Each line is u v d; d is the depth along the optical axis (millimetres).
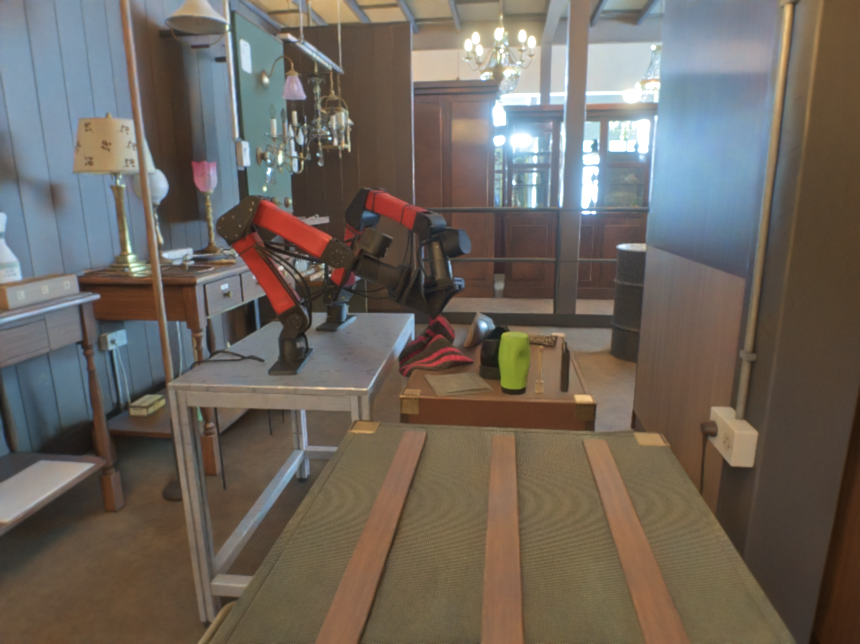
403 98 4221
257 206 1216
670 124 1993
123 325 2530
